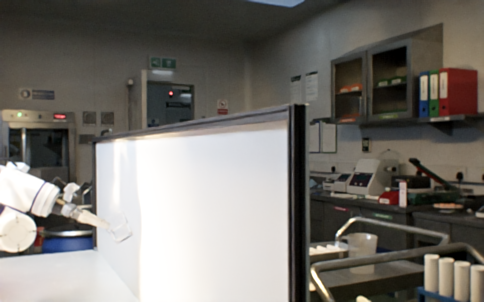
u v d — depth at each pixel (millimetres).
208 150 990
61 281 1804
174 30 5658
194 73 5853
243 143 838
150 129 1336
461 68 3335
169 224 1248
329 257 1622
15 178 1402
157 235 1355
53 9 4788
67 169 4658
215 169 957
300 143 657
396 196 3108
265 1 4530
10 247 1244
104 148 2144
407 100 3369
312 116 4951
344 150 4492
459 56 3348
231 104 6088
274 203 740
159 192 1331
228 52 6061
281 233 721
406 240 2989
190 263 1101
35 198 1404
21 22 4969
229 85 6072
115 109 5420
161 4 4644
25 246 1269
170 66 5660
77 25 5221
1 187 1385
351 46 4385
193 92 5888
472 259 2664
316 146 4873
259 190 785
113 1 4542
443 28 3467
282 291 721
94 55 5308
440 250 1283
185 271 1134
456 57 3371
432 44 3419
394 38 3751
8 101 4920
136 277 1599
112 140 1965
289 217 663
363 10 4233
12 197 1386
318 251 1670
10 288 1716
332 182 4049
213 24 5397
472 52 3255
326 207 3723
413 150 3735
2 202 1376
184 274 1141
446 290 1009
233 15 5040
